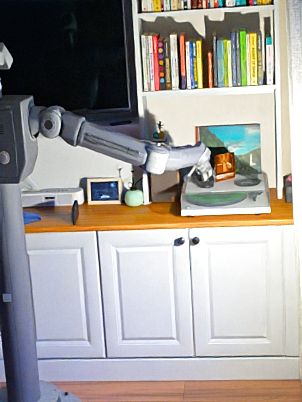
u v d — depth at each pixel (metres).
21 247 3.449
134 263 3.889
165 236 3.836
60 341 4.046
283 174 4.209
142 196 4.079
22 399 3.586
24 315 3.507
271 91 4.091
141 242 3.858
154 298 3.922
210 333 3.942
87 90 4.102
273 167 4.204
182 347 3.969
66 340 4.039
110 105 4.108
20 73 4.120
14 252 3.428
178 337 3.961
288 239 3.771
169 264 3.872
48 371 4.083
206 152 3.569
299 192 3.389
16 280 3.457
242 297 3.869
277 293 3.843
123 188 4.222
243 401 3.788
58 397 3.658
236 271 3.840
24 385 3.572
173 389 3.937
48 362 4.070
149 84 3.989
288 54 3.482
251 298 3.865
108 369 4.041
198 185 3.930
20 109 3.238
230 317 3.902
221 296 3.880
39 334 4.041
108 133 3.294
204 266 3.854
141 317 3.955
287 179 4.027
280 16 4.013
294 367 3.924
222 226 3.774
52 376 4.087
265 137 4.170
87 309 3.979
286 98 4.110
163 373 4.012
